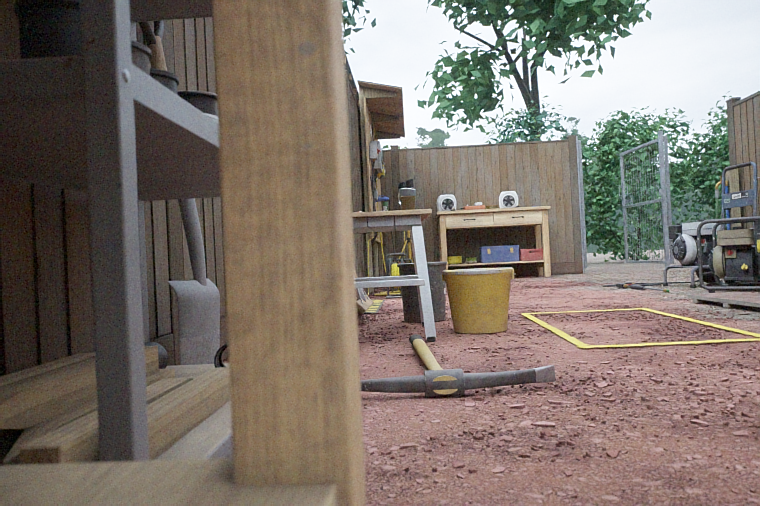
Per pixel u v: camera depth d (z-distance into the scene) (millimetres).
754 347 1955
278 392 360
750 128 5096
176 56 1889
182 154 887
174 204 1812
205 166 1003
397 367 1925
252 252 361
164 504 338
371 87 5964
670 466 956
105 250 549
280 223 360
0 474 403
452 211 7821
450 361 1990
